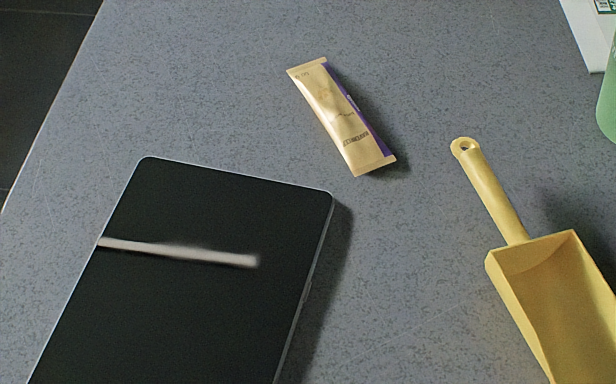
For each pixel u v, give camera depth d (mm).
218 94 715
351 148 654
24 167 675
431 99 699
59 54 2106
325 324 573
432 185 643
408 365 551
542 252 576
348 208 633
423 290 586
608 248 599
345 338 566
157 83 727
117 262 603
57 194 656
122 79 732
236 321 568
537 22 753
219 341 559
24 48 2129
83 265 613
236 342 558
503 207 582
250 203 630
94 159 676
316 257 599
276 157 668
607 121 648
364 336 566
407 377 545
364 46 743
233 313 572
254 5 785
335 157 665
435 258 602
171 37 763
